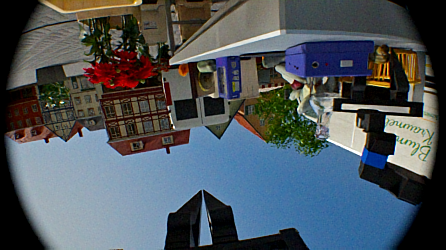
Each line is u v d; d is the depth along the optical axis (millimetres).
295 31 136
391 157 3333
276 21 135
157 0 1440
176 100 5560
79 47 3116
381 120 299
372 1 151
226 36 235
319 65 223
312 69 226
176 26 2554
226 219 151
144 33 1462
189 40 719
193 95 1053
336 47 213
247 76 1073
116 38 2861
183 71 1137
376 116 301
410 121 2901
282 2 127
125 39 733
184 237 139
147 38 1469
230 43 226
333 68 221
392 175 284
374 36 163
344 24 147
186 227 148
